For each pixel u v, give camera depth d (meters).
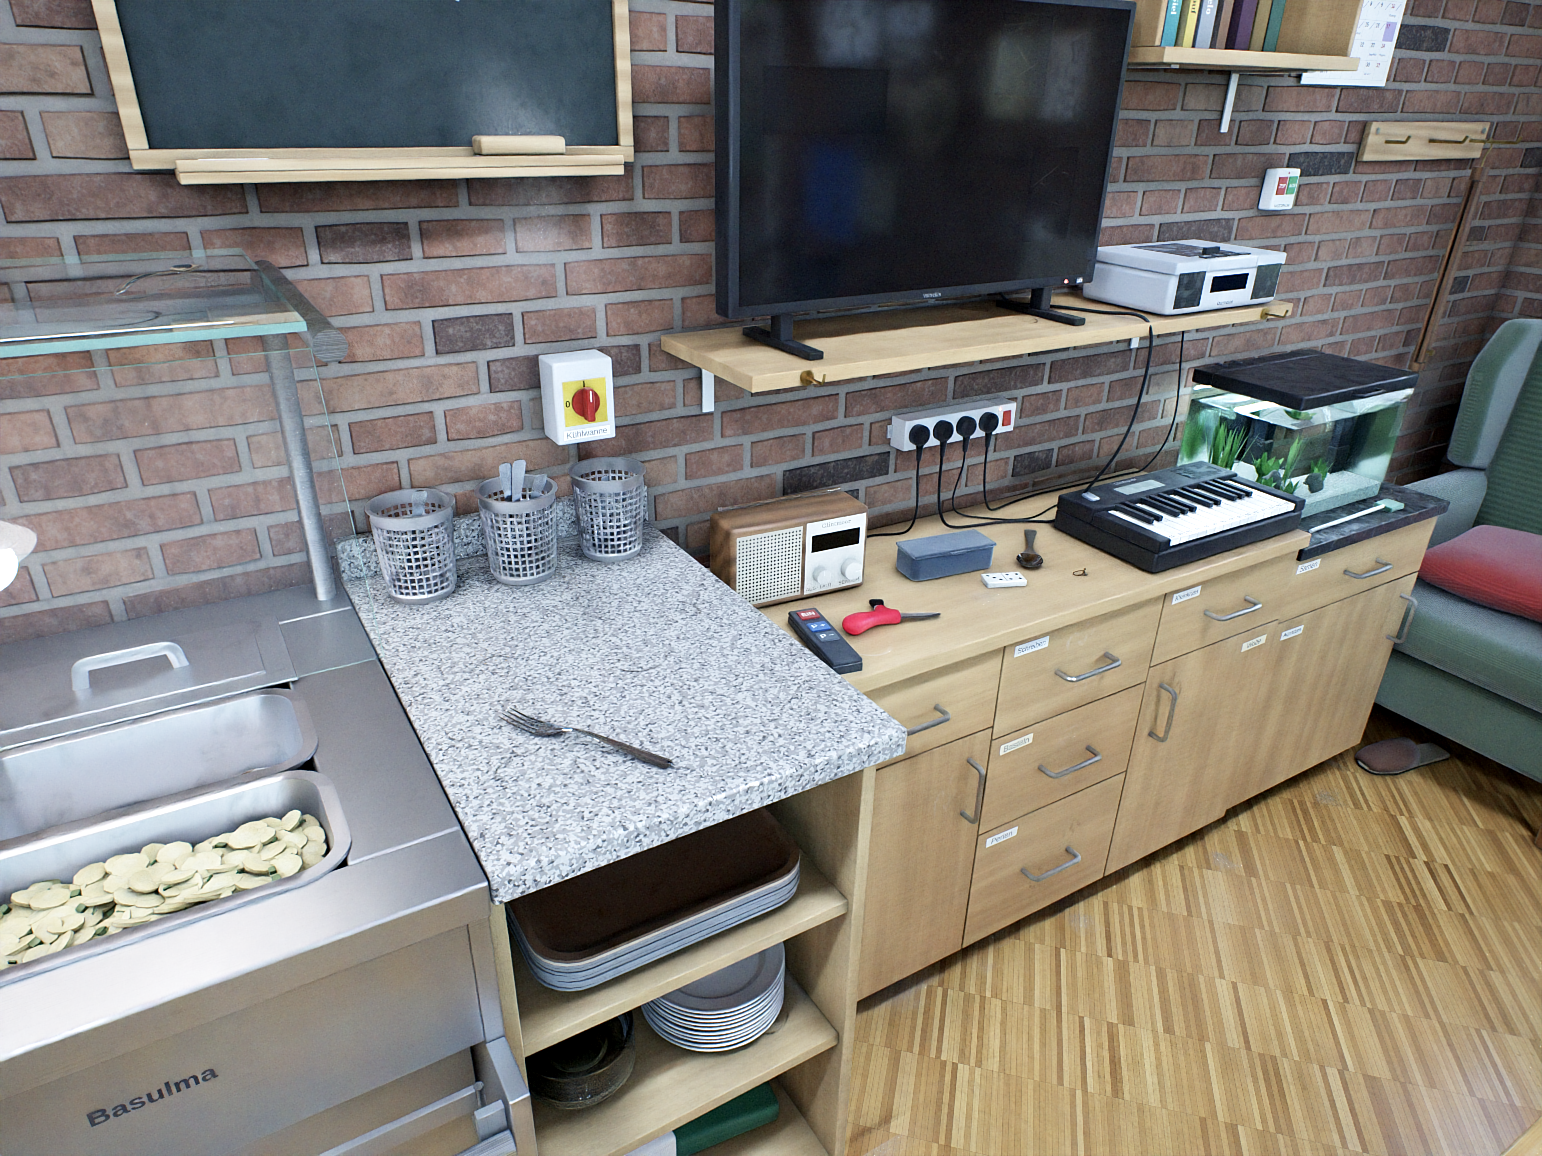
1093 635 1.703
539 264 1.388
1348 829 2.338
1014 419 1.994
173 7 1.066
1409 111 2.267
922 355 1.443
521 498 1.430
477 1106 0.963
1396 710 2.470
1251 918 2.077
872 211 1.429
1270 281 1.808
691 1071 1.298
